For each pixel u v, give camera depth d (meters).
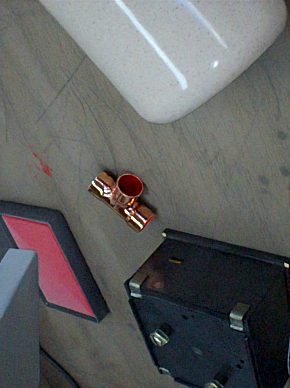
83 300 0.555
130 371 0.623
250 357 0.376
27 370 0.072
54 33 0.395
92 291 0.549
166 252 0.430
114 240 0.495
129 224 0.437
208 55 0.241
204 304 0.381
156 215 0.444
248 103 0.338
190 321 0.396
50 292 0.586
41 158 0.488
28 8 0.395
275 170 0.354
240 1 0.241
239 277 0.392
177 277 0.407
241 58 0.243
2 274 0.065
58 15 0.262
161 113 0.261
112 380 0.664
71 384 0.727
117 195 0.426
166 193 0.424
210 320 0.382
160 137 0.395
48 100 0.440
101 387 0.694
